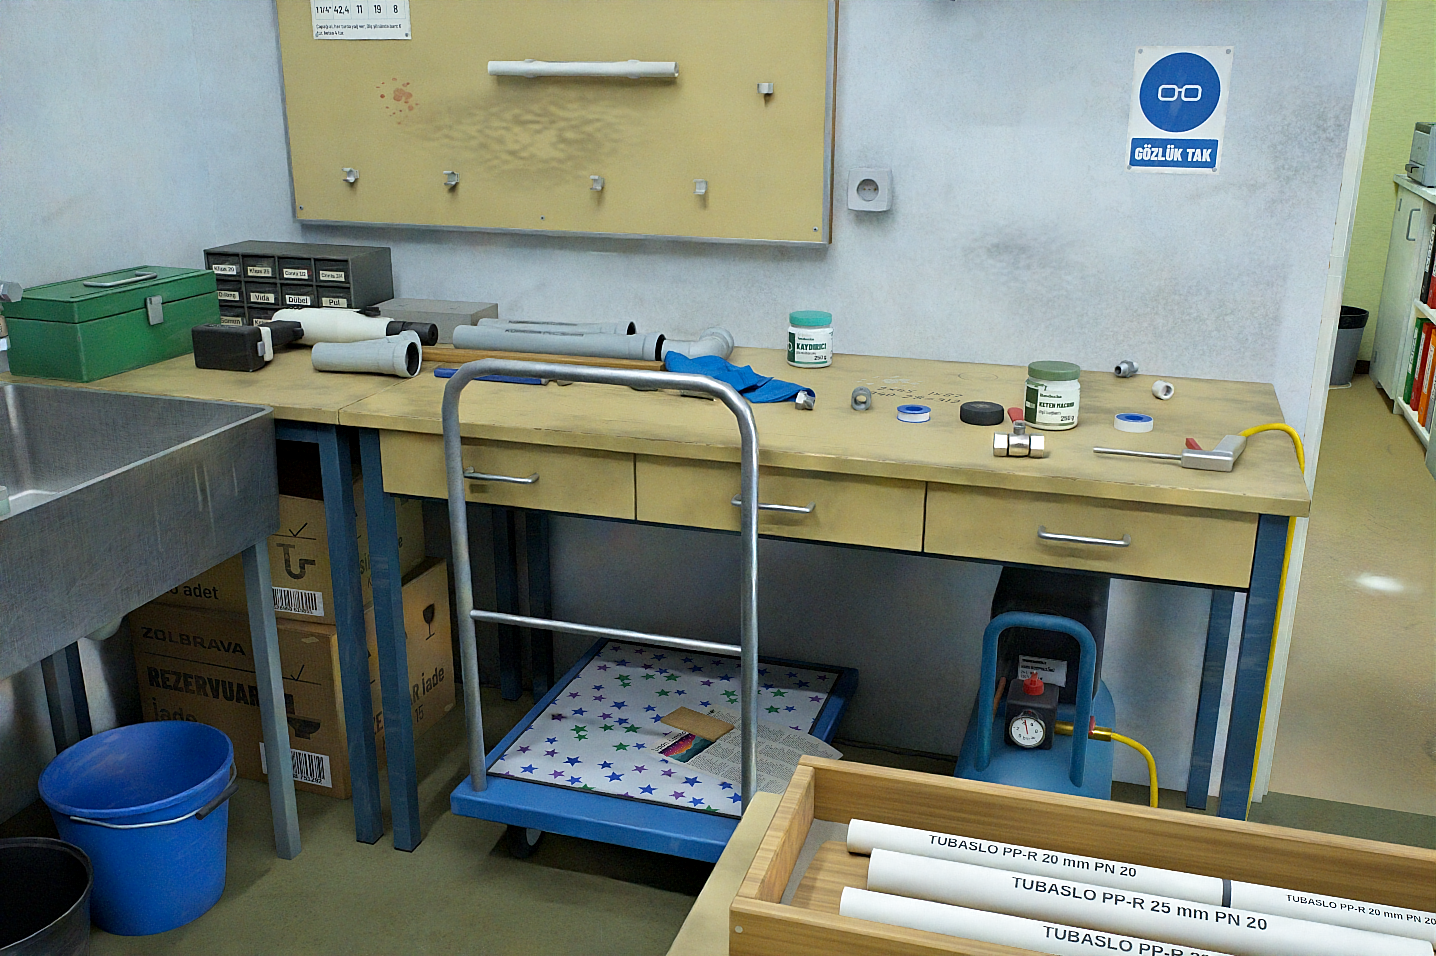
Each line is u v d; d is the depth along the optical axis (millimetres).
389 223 2611
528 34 2412
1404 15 5321
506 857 2304
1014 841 822
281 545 2381
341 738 2437
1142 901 740
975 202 2306
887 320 2416
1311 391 2232
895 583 2566
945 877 766
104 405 2171
